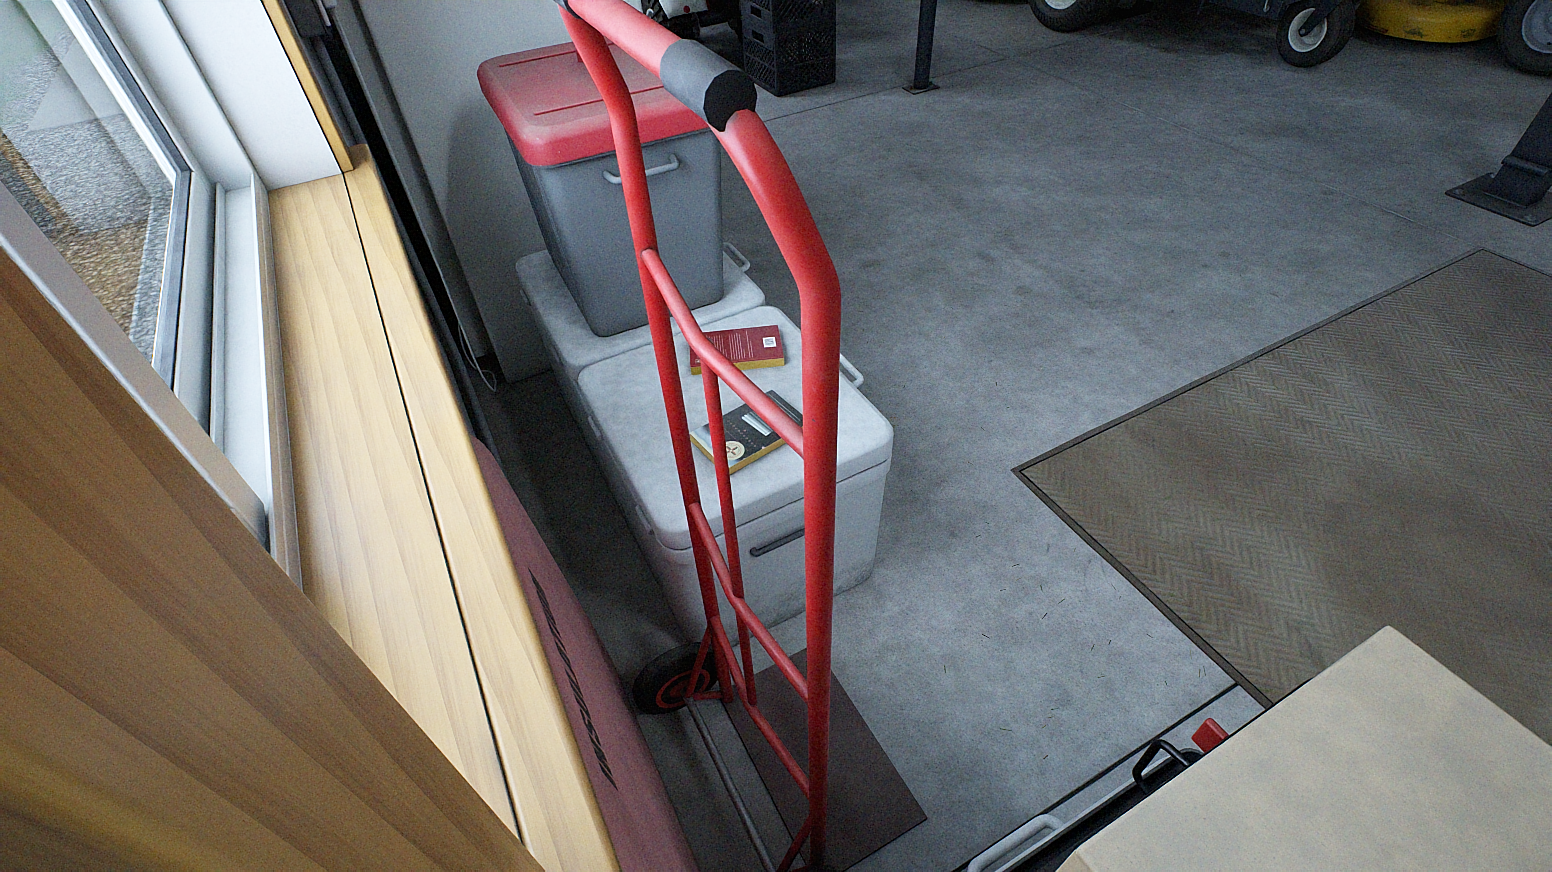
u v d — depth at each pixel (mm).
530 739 457
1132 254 2411
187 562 136
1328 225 2481
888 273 2398
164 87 892
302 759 149
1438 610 1444
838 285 409
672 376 822
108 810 93
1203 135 3013
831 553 575
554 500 1768
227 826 115
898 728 1338
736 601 864
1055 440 1831
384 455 641
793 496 1230
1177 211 2592
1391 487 1666
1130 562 1556
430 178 1689
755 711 1053
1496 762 485
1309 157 2834
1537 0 3184
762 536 1267
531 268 1707
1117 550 1580
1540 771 480
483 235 1815
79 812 89
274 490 574
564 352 1479
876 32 4138
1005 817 1224
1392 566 1520
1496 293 2157
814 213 2703
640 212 683
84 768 91
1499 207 2492
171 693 115
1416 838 456
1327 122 3045
